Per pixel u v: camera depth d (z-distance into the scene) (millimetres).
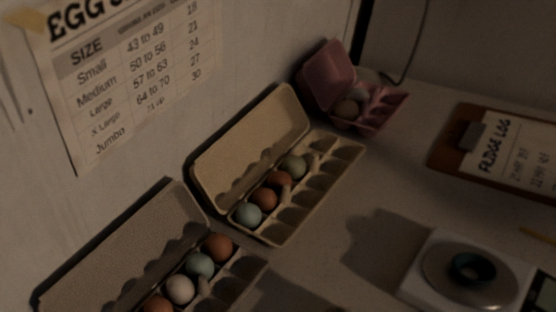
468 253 571
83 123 491
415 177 746
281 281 646
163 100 582
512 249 624
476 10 815
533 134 768
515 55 817
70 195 535
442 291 557
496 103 845
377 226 688
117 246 640
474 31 838
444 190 717
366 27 1064
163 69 554
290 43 796
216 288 643
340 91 892
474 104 849
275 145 817
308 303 615
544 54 786
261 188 712
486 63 857
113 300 632
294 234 660
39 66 415
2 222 473
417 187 730
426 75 948
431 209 694
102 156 537
